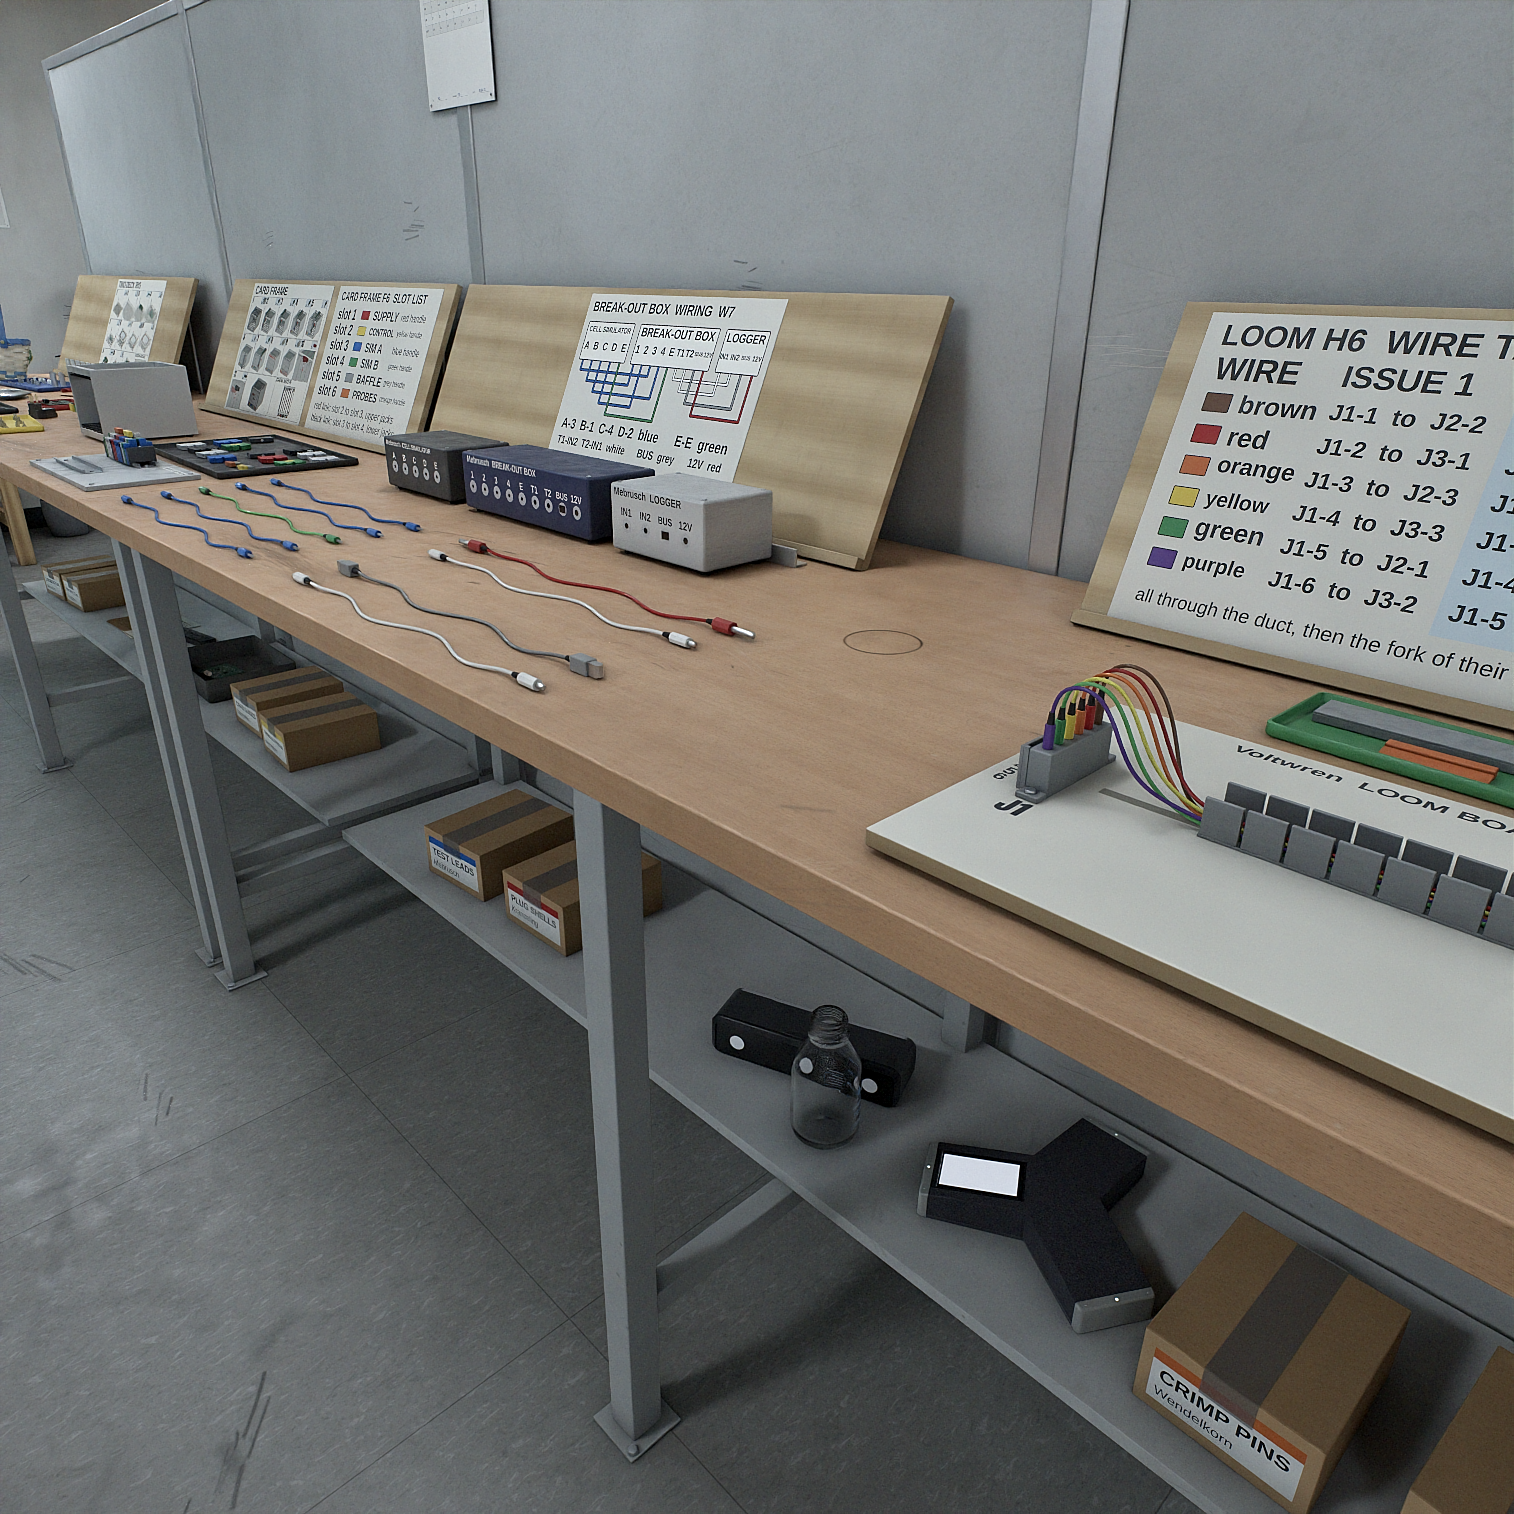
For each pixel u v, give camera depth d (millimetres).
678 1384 1251
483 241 1900
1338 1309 1007
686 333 1513
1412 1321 1099
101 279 3326
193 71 2540
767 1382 1254
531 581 1207
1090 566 1228
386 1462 1167
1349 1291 1025
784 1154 1300
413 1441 1188
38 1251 1413
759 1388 1247
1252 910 561
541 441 1709
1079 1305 1073
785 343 1386
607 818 879
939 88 1201
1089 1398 1020
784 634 1037
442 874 1880
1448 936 540
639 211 1597
